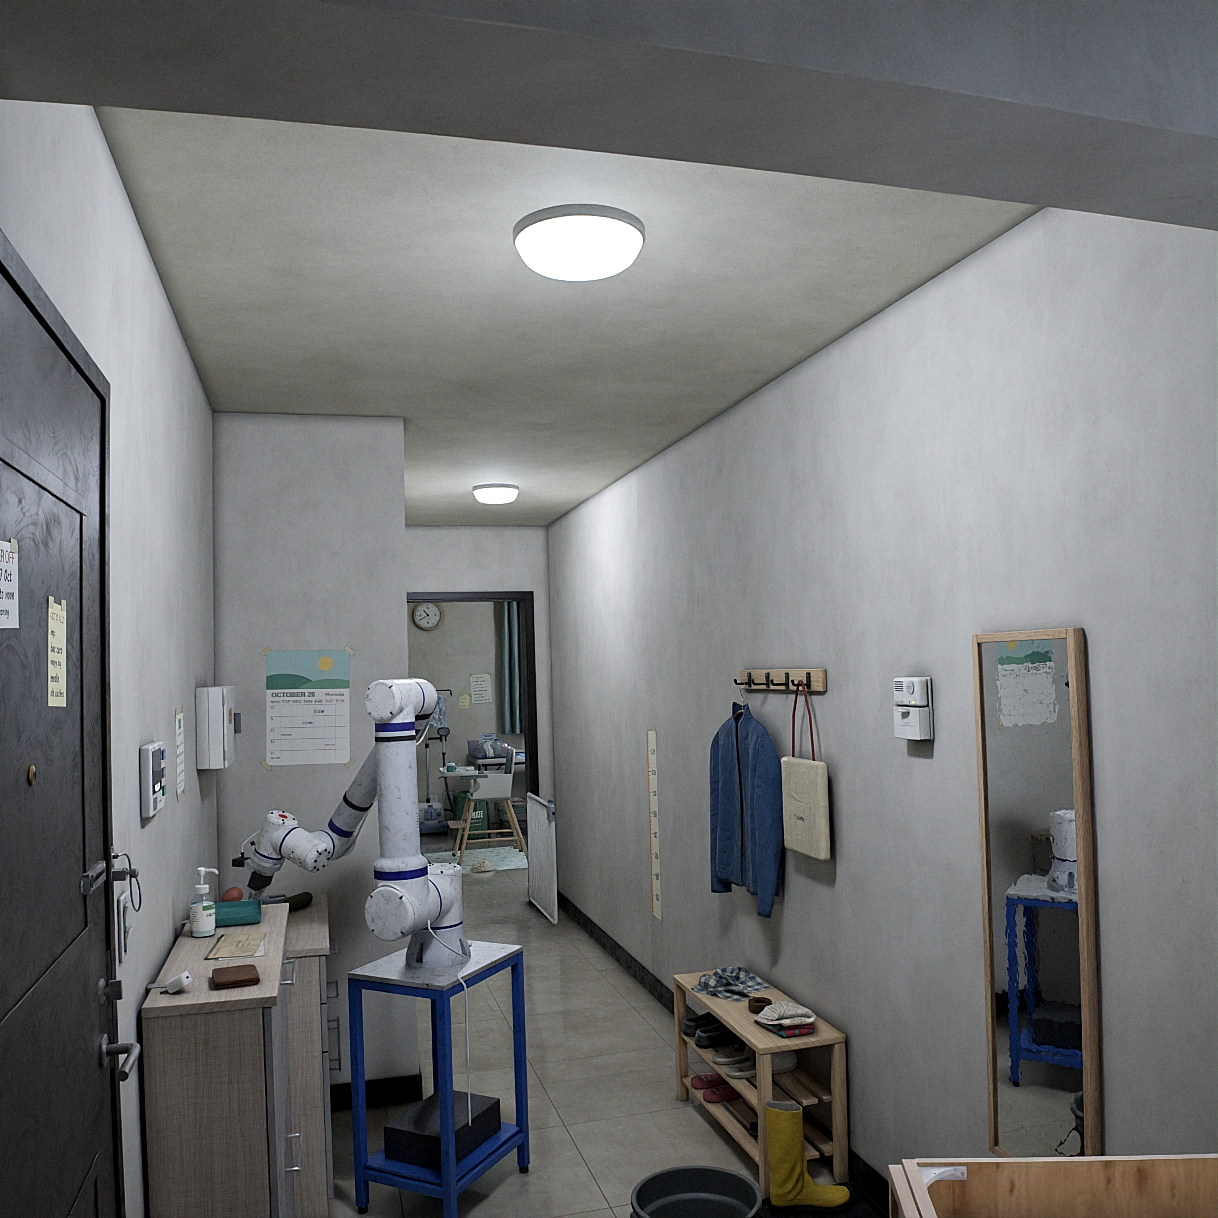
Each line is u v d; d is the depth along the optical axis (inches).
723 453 160.42
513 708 427.96
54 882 56.20
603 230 86.64
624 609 213.45
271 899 139.93
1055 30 49.92
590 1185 124.58
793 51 45.72
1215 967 71.86
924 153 54.15
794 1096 125.85
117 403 76.95
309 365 128.29
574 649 255.49
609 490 222.95
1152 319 76.84
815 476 130.94
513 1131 127.25
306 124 71.20
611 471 206.14
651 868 198.43
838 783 126.28
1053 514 88.24
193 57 43.29
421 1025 184.28
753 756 142.24
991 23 48.86
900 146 53.36
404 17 41.31
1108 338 81.37
